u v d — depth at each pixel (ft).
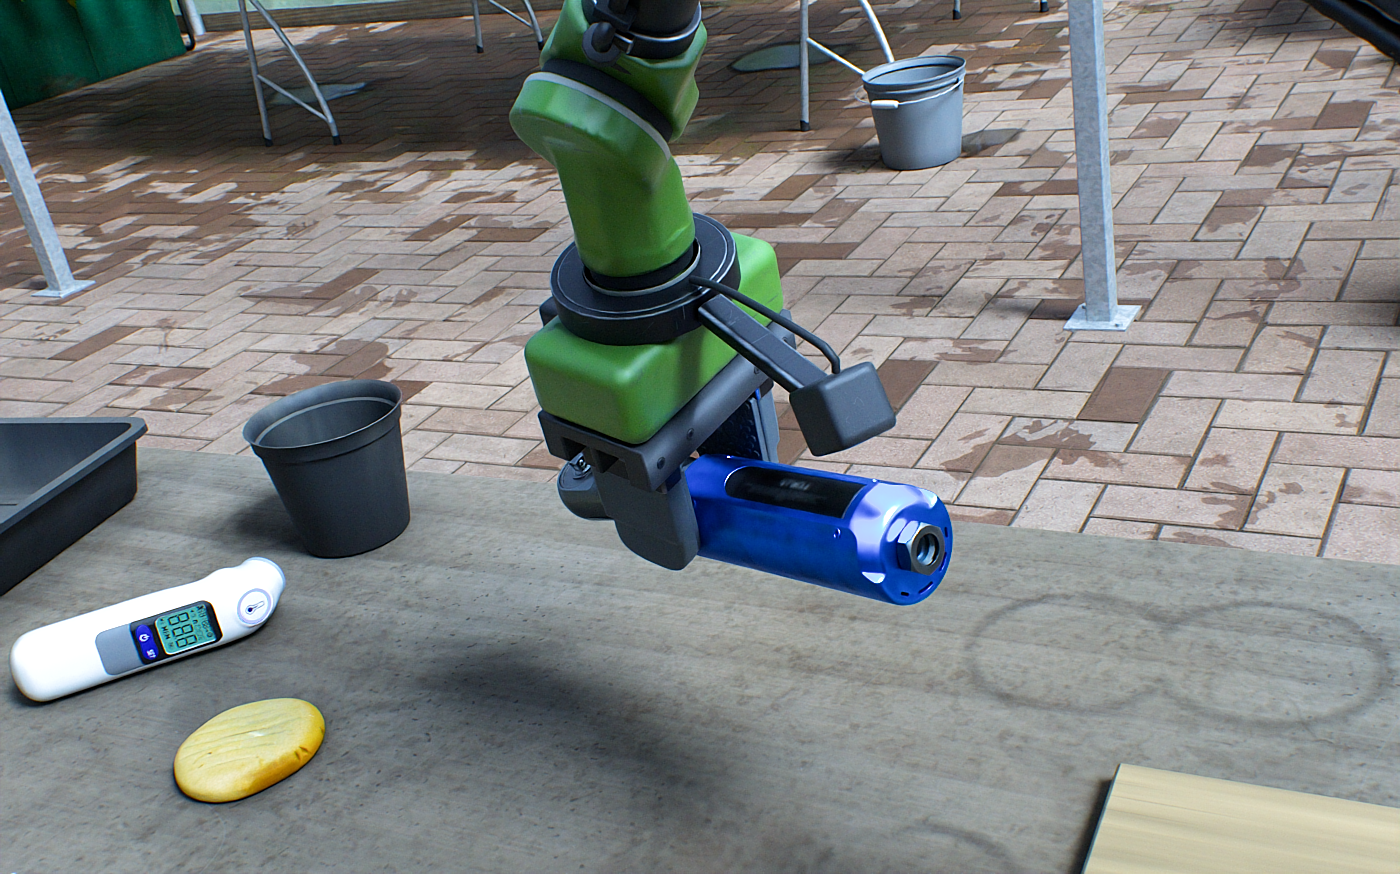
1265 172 12.276
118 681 2.821
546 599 2.813
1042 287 10.929
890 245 12.284
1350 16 1.074
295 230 15.669
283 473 3.010
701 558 2.851
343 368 11.840
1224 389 9.033
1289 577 2.491
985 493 8.378
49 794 2.540
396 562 3.045
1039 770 2.165
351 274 14.006
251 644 2.855
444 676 2.640
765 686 2.450
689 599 2.727
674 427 1.868
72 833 2.434
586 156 1.703
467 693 2.580
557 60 1.695
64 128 22.480
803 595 2.675
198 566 3.180
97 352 13.142
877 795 2.171
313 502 3.029
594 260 1.804
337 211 16.099
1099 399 9.176
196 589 2.809
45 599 3.165
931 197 13.227
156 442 11.102
